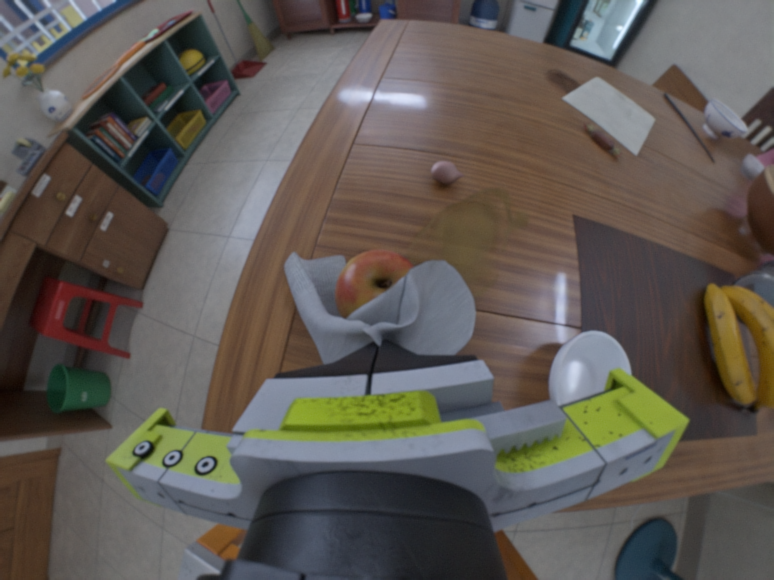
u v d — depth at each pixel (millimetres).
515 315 204
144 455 55
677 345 176
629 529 582
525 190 244
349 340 150
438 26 408
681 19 660
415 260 224
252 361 203
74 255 642
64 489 698
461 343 197
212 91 1494
